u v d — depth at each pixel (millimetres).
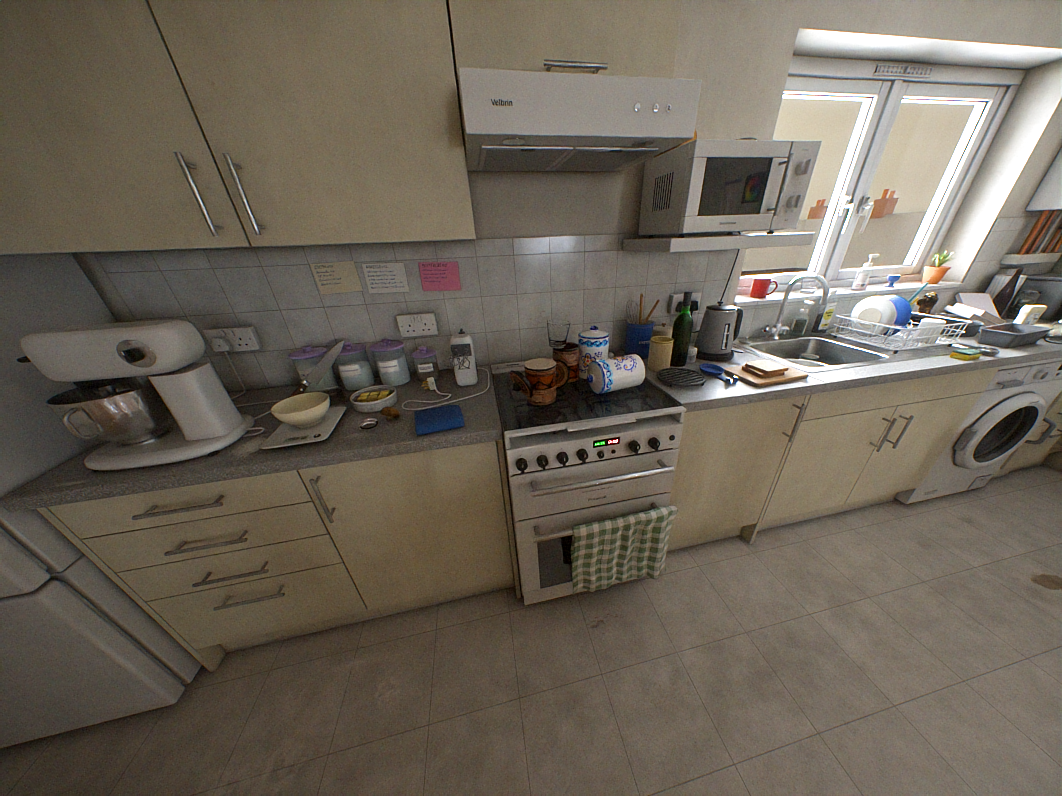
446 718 1092
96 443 994
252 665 1252
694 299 1532
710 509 1453
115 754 1047
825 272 1875
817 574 1501
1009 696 1098
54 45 666
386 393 1161
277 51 731
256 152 796
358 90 785
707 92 1206
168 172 780
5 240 774
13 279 866
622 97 790
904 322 1506
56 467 883
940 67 1499
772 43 1182
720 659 1216
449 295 1323
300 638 1332
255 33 713
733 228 1102
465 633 1325
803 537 1682
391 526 1109
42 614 856
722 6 1105
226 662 1265
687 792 931
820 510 1774
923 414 1471
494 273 1322
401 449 940
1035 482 1981
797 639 1267
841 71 1419
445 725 1077
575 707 1106
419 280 1275
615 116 804
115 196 779
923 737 1017
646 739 1031
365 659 1255
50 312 930
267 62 735
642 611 1379
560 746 1023
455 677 1193
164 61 704
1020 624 1291
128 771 1012
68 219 780
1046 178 1677
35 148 721
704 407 1118
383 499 1052
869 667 1180
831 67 1403
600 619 1356
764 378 1209
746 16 1131
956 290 1904
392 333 1343
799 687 1135
